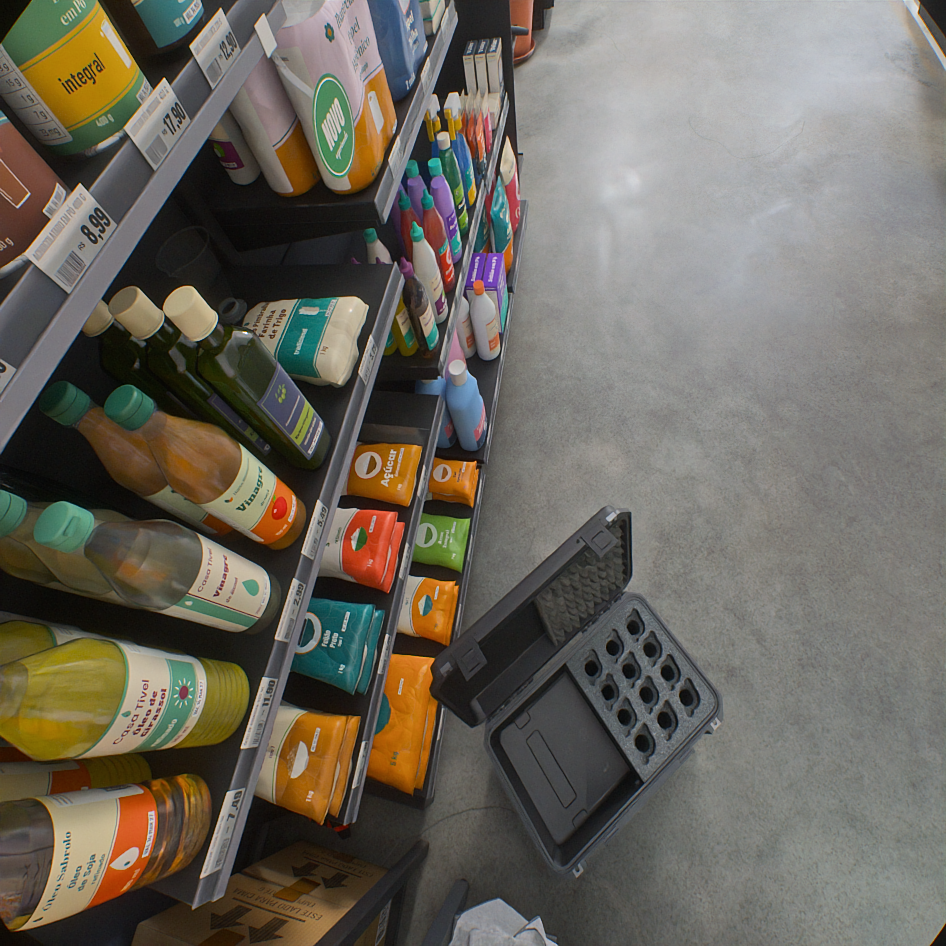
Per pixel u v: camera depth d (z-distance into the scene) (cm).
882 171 178.7
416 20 79.9
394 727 93.9
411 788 91.2
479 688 106.8
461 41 145.2
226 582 42.7
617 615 112.2
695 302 166.5
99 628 55.0
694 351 157.5
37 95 30.0
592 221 193.8
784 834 100.1
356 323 64.2
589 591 101.8
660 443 145.1
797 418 140.8
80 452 61.1
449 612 111.6
